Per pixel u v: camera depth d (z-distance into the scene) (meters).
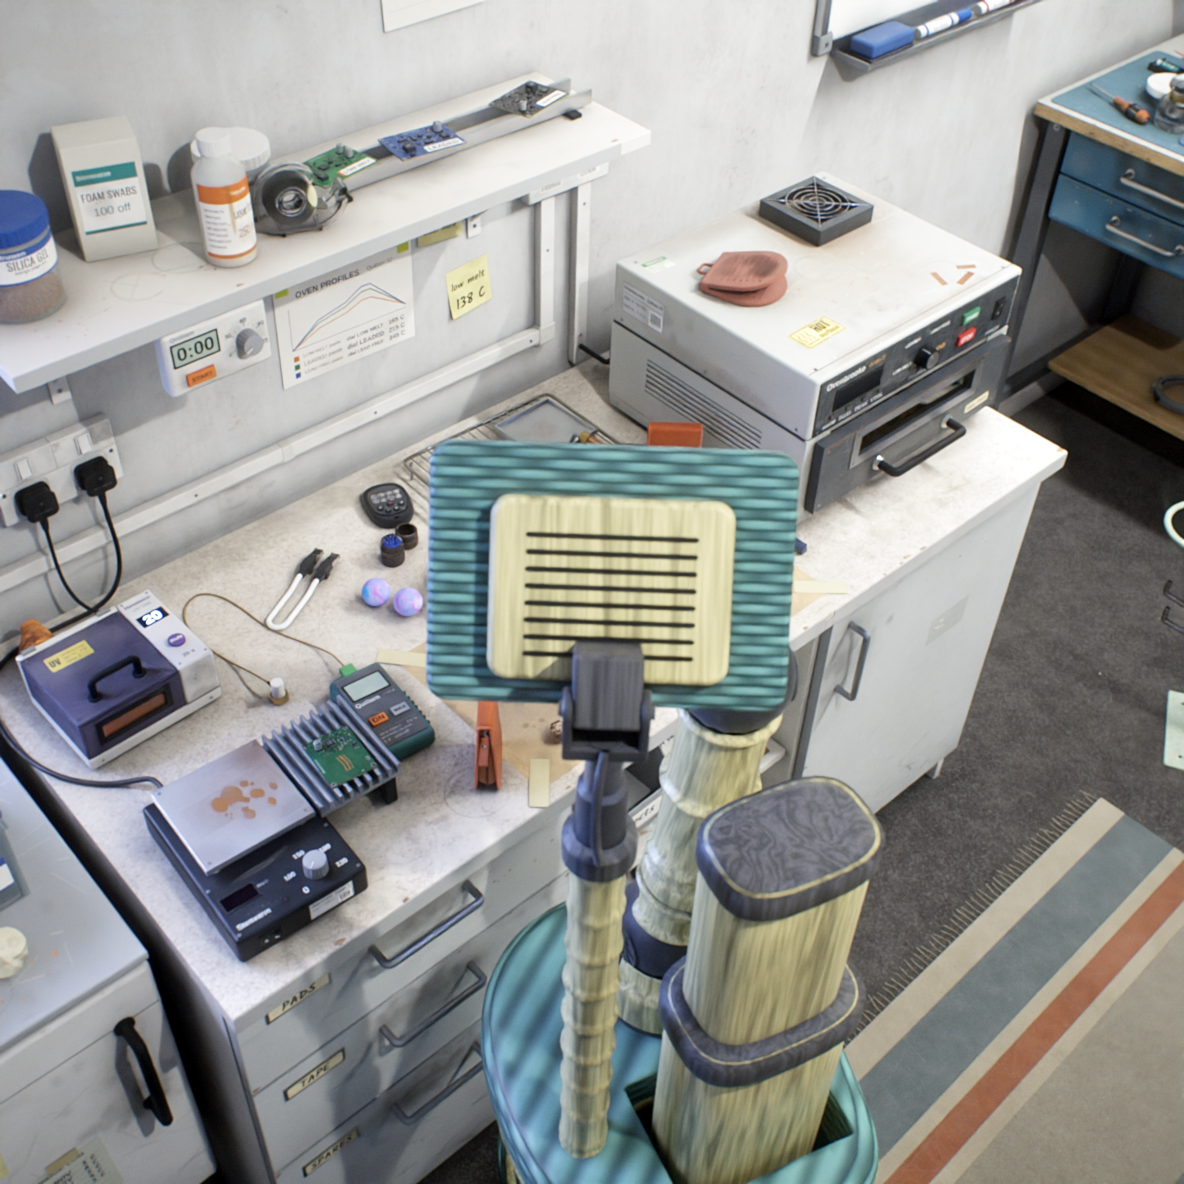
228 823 1.463
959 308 1.897
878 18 2.259
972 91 2.584
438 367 2.020
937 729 2.424
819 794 1.145
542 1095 1.422
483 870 1.600
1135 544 3.122
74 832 1.625
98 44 1.433
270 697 1.666
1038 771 2.641
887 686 2.153
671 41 1.987
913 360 1.886
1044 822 2.555
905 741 2.344
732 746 1.165
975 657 2.357
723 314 1.856
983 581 2.191
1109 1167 2.089
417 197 1.590
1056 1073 2.195
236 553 1.860
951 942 2.366
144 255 1.482
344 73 1.650
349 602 1.799
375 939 1.473
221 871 1.442
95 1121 1.520
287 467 1.924
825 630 1.911
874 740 2.241
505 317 2.059
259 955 1.425
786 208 2.016
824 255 1.974
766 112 2.214
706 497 0.993
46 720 1.641
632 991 1.436
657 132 2.068
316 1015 1.521
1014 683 2.804
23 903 1.461
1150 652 2.878
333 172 1.574
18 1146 1.451
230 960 1.420
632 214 2.128
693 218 2.232
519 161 1.660
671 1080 1.311
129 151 1.412
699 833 1.118
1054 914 2.408
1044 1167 2.086
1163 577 3.045
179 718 1.638
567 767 1.612
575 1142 1.359
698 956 1.191
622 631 0.990
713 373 1.893
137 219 1.460
